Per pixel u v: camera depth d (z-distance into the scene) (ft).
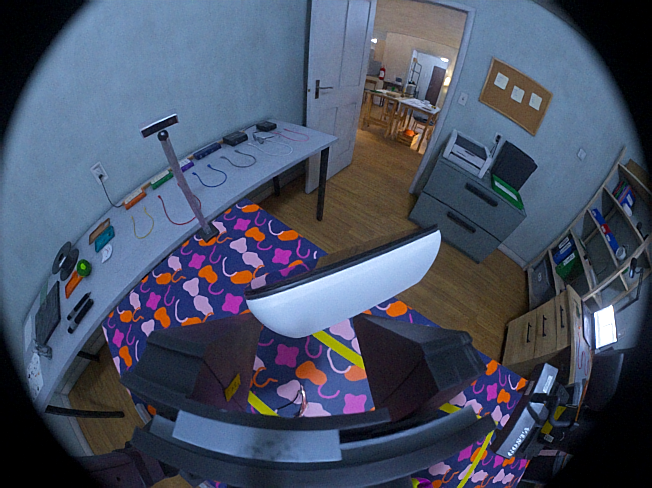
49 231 0.962
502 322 3.620
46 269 0.940
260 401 0.987
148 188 2.409
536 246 4.058
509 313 3.766
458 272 4.659
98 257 1.503
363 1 2.440
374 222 5.617
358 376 1.151
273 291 0.296
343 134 5.958
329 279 0.325
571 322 1.251
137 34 0.822
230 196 2.305
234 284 1.539
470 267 4.780
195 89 2.393
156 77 1.650
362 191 6.510
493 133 3.513
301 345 1.282
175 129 2.573
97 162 1.541
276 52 3.083
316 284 0.317
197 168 2.739
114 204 2.155
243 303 1.444
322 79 3.665
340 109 4.909
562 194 2.608
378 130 10.796
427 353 0.167
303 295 0.309
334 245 5.003
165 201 2.213
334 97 4.365
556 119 1.763
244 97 3.360
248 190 2.458
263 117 4.138
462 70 2.954
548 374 0.249
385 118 12.599
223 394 0.173
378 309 1.489
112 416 1.161
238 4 1.595
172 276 1.504
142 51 1.121
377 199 6.303
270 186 5.890
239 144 3.277
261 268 1.660
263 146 3.213
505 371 1.017
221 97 2.939
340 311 0.361
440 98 12.125
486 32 1.684
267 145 3.241
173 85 2.002
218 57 2.267
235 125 3.654
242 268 1.642
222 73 2.582
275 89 3.839
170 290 1.415
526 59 1.428
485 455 0.500
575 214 2.399
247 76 3.045
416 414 0.177
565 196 2.538
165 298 1.359
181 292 1.423
